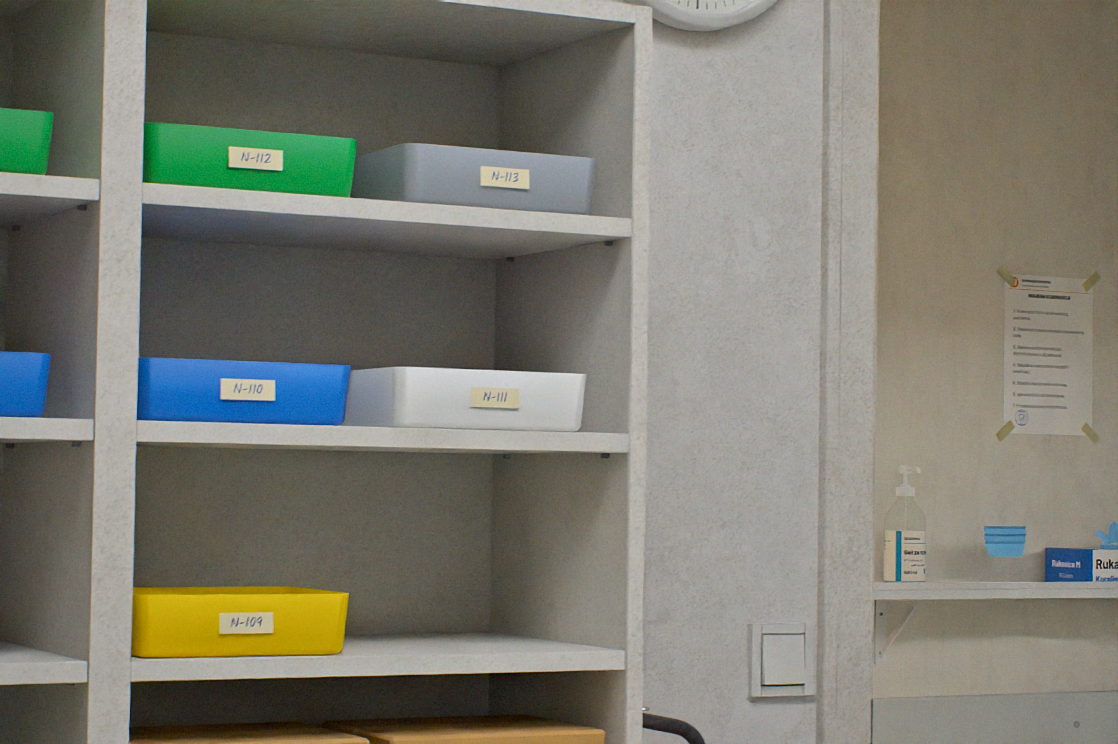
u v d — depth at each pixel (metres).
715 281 2.762
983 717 4.524
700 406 2.747
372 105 2.541
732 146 2.778
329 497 2.504
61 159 2.210
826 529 2.801
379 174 2.302
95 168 2.118
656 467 2.718
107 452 2.096
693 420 2.742
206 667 2.133
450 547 2.565
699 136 2.758
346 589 2.509
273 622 2.173
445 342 2.570
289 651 2.182
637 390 2.339
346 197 2.229
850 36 2.844
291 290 2.492
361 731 2.286
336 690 2.500
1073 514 4.661
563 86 2.479
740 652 2.760
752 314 2.783
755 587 2.772
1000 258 4.601
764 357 2.788
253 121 2.479
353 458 2.517
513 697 2.529
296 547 2.485
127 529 2.102
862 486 2.832
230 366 2.165
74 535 2.134
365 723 2.346
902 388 4.487
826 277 2.817
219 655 2.153
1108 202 4.727
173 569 2.424
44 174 2.100
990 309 4.586
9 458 2.326
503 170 2.289
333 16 2.341
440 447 2.244
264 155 2.186
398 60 2.556
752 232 2.787
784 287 2.804
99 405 2.094
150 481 2.416
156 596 2.123
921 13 4.536
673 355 2.733
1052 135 4.669
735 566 2.761
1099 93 4.725
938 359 4.527
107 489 2.095
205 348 2.447
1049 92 4.669
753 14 2.757
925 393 4.511
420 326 2.557
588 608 2.394
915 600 4.332
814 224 2.826
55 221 2.219
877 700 4.417
